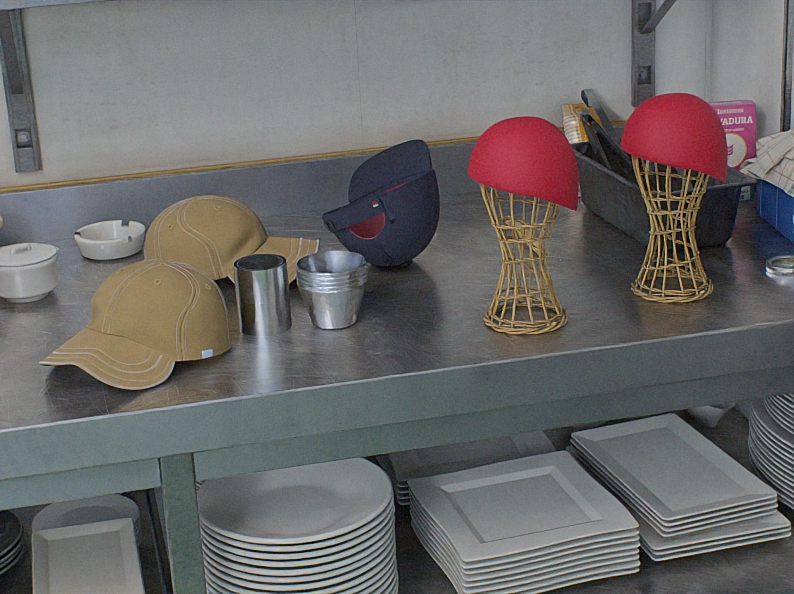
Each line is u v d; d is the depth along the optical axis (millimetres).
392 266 2266
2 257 2184
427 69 2541
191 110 2474
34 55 2390
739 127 2445
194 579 1937
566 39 2580
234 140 2505
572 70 2600
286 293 2033
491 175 1920
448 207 2529
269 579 2000
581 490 2276
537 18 2556
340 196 2552
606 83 2621
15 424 1805
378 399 1891
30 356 2003
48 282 2193
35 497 1857
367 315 2083
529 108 2604
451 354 1939
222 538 2013
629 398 2001
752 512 2263
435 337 1996
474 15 2530
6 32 2162
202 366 1943
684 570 2218
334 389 1873
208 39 2443
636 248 2288
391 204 2158
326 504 2115
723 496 2287
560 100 2612
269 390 1861
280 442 1908
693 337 1964
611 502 2234
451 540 2154
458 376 1905
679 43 2628
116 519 2244
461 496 2292
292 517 2085
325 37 2485
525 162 1906
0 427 1799
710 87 2667
